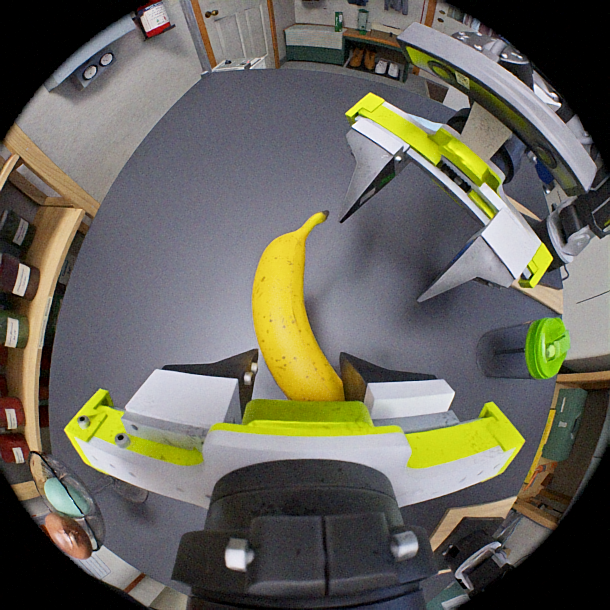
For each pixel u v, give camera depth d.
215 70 0.785
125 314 0.338
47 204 0.425
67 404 0.311
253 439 0.055
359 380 0.110
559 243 0.232
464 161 0.110
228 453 0.053
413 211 0.350
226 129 0.403
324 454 0.053
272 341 0.145
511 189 0.360
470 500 0.254
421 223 0.346
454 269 0.138
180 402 0.078
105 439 0.063
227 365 0.115
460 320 0.316
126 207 0.380
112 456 0.058
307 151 0.380
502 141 0.082
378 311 0.324
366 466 0.054
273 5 0.787
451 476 0.061
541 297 0.304
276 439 0.056
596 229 0.127
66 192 0.325
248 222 0.356
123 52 0.344
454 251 0.336
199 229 0.358
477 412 0.288
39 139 0.285
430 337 0.314
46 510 0.227
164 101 0.784
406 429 0.083
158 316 0.335
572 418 0.558
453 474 0.061
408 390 0.092
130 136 0.728
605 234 0.118
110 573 0.215
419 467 0.066
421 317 0.320
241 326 0.327
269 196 0.363
